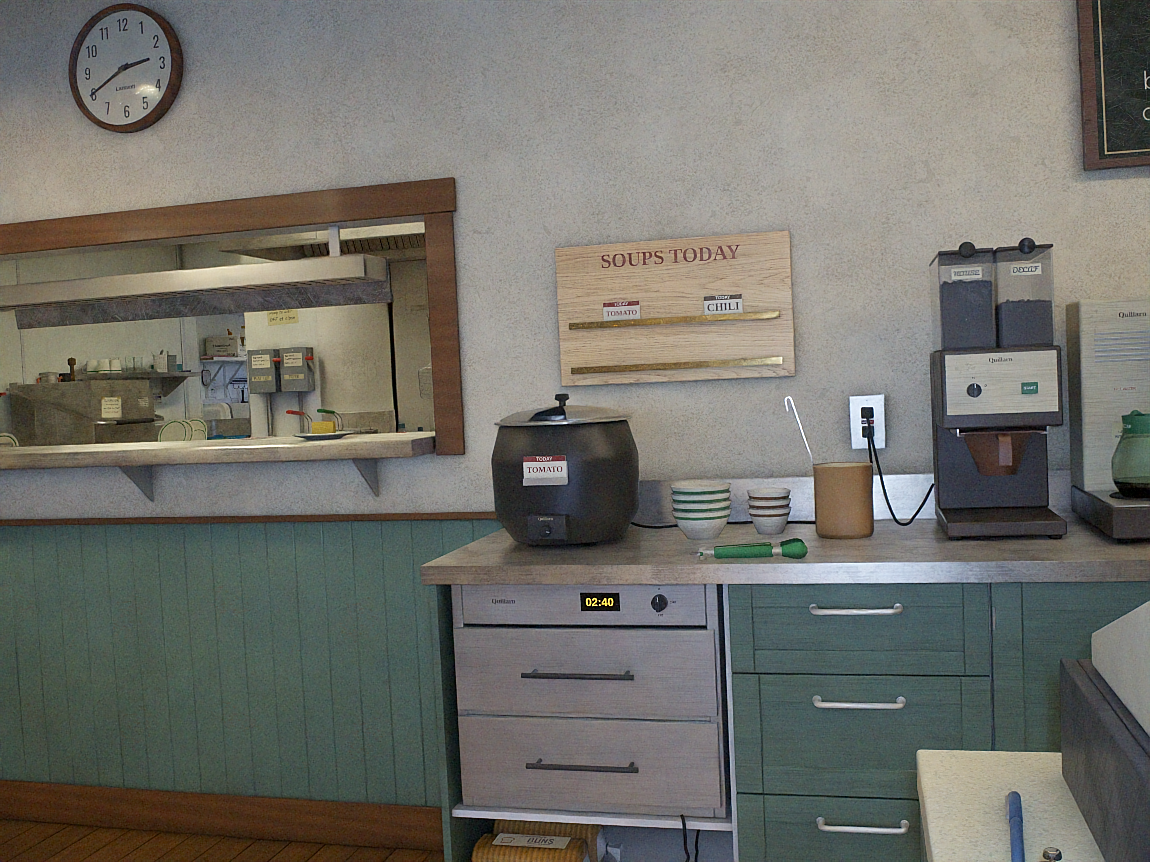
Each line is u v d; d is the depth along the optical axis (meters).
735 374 2.800
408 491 3.053
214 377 9.968
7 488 3.378
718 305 2.796
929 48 2.666
